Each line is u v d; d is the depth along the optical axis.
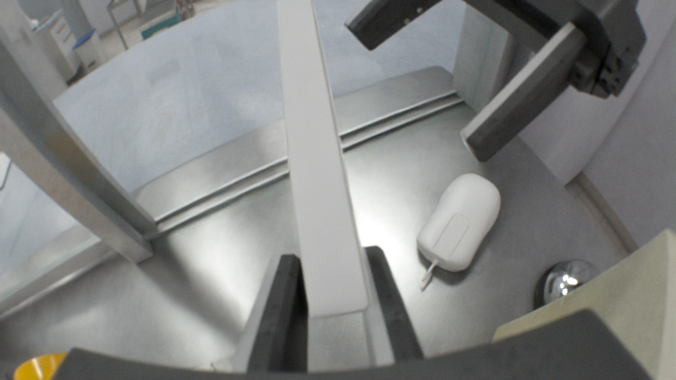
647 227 0.985
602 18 0.061
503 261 0.288
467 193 0.292
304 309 0.090
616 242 1.172
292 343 0.064
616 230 1.194
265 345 0.054
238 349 0.053
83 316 0.257
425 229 0.290
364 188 0.344
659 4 0.370
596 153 1.196
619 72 0.071
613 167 1.116
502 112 0.089
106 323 0.256
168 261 0.302
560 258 0.282
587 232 0.295
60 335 0.238
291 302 0.073
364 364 0.244
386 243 0.307
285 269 0.087
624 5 0.057
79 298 0.270
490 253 0.294
